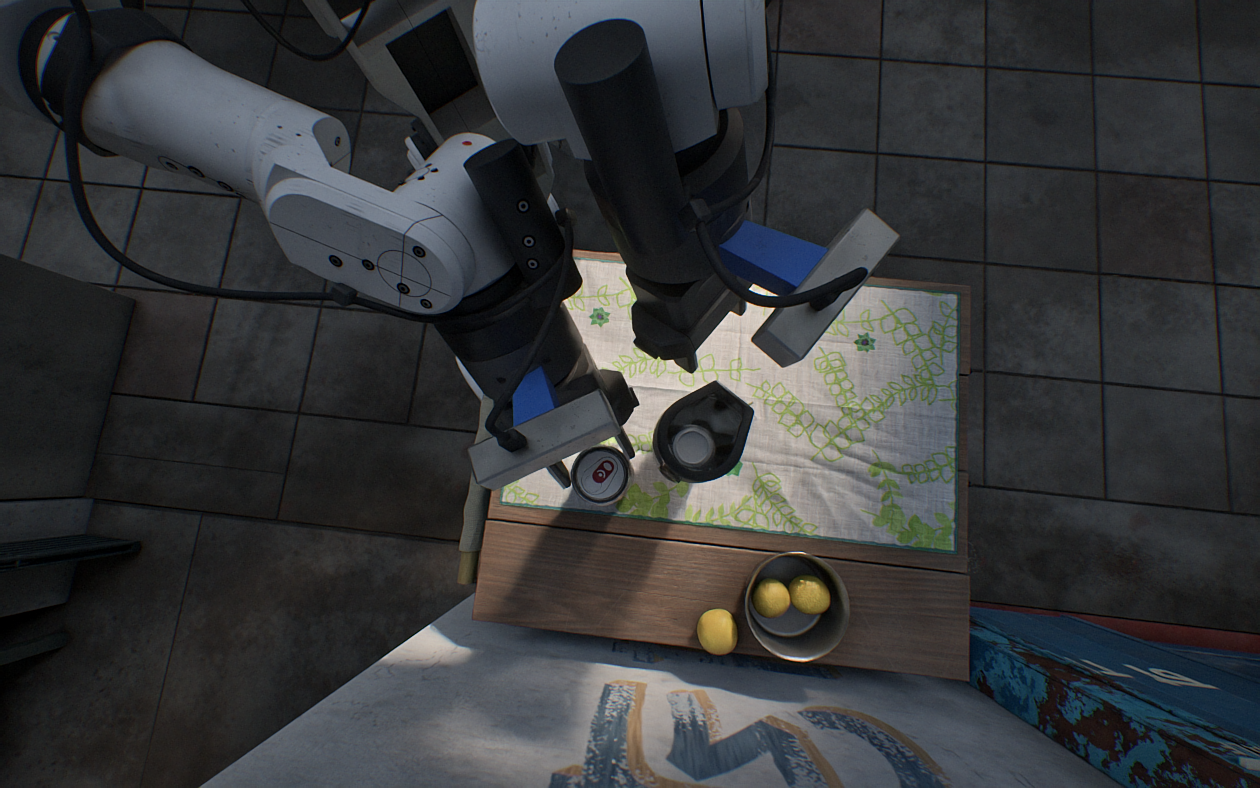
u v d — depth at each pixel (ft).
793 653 1.834
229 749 4.215
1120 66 4.955
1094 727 1.624
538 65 0.718
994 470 4.405
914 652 1.947
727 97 0.734
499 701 1.627
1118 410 4.451
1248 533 4.269
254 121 0.944
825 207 4.811
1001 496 4.365
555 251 1.066
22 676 4.345
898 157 4.869
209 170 0.977
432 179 1.001
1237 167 4.767
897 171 4.848
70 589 4.446
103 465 4.606
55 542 4.095
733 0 0.637
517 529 2.054
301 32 5.247
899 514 2.022
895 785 1.395
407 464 4.537
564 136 0.832
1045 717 1.815
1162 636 4.164
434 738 1.380
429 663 1.857
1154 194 4.748
